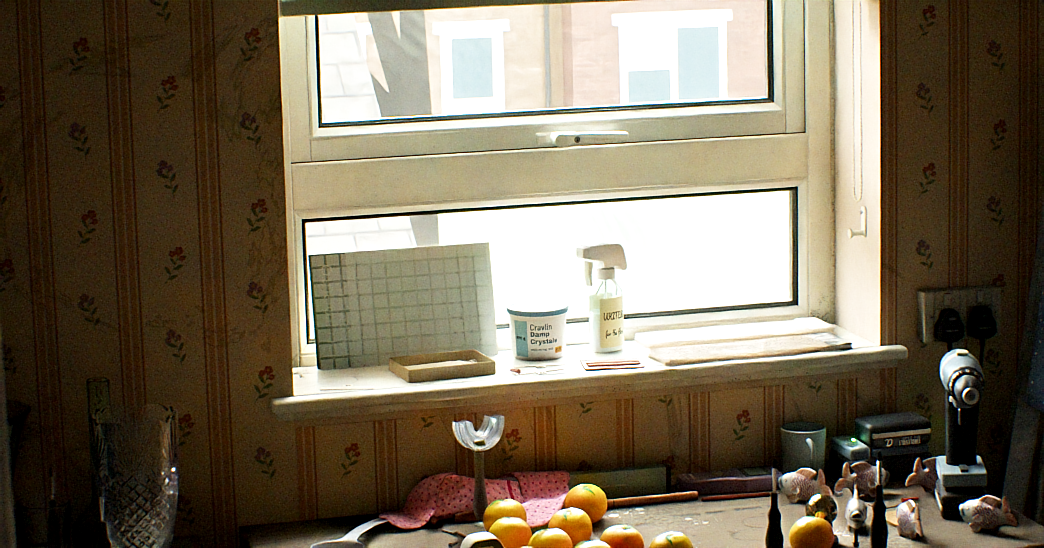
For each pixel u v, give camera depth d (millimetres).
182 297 3847
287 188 4070
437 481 3920
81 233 3787
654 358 4125
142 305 3832
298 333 4117
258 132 3836
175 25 3774
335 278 4118
